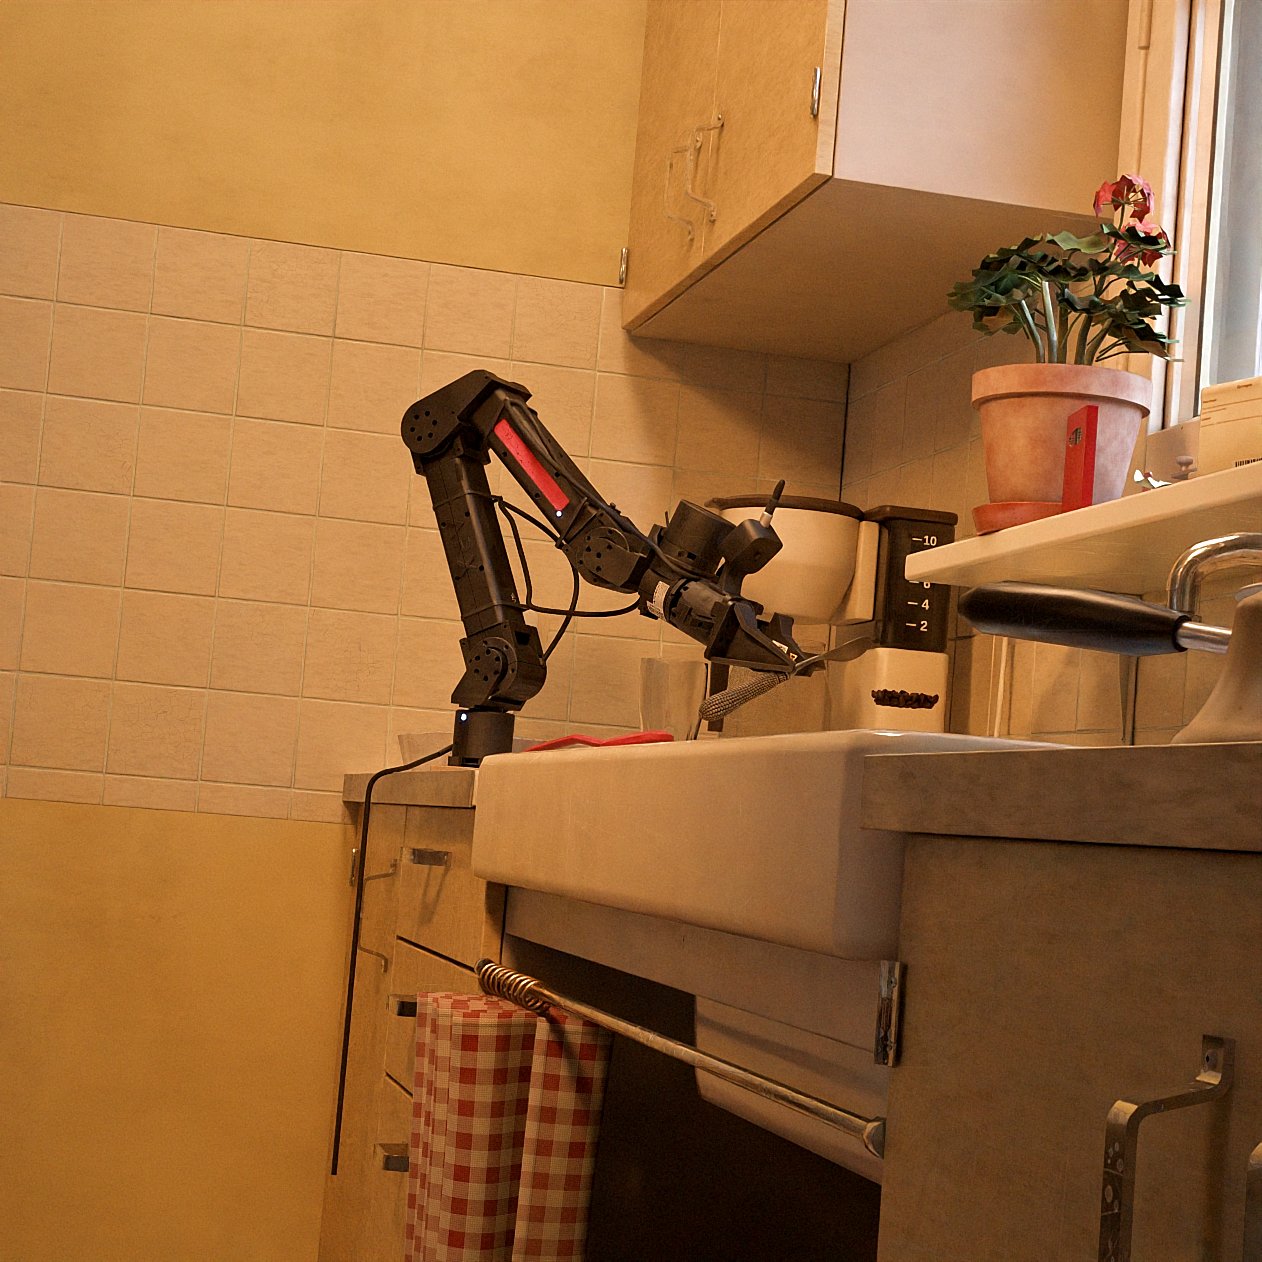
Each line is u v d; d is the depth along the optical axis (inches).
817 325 112.65
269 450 113.86
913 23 88.79
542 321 117.41
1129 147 88.91
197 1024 111.47
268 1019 112.26
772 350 119.18
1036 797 33.77
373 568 114.71
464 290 116.58
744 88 98.57
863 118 88.10
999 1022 36.38
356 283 115.32
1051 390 77.19
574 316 117.81
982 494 101.60
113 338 112.44
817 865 43.12
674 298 110.13
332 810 113.55
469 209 116.87
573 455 117.41
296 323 114.53
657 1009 80.35
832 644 119.40
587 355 117.86
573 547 94.20
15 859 109.98
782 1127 50.88
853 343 116.01
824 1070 48.12
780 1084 46.86
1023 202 89.42
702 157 104.42
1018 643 96.15
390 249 115.82
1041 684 93.52
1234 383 66.06
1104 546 73.41
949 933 38.71
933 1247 38.10
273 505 113.75
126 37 113.42
